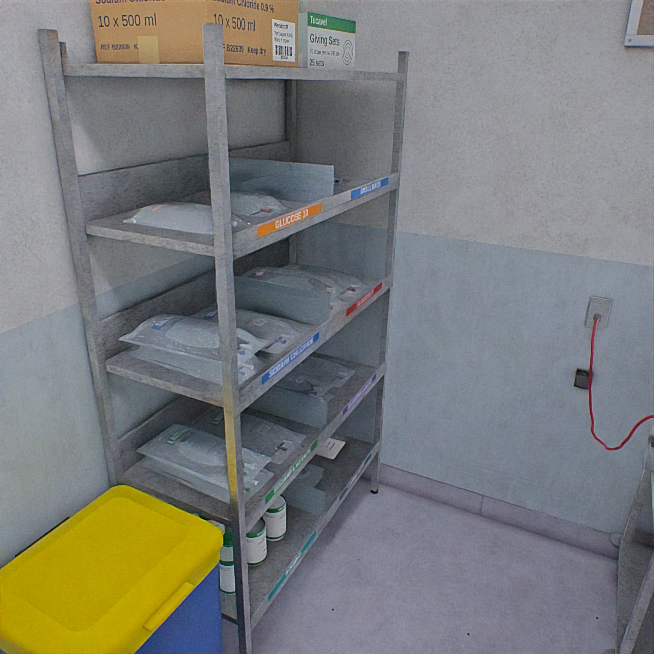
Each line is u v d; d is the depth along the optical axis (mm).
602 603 1853
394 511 2237
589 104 1577
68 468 1366
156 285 1521
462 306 1955
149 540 1196
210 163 1000
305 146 2008
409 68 1758
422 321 2044
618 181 1611
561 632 1752
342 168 1975
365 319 2147
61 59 1136
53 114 1127
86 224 1232
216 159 991
